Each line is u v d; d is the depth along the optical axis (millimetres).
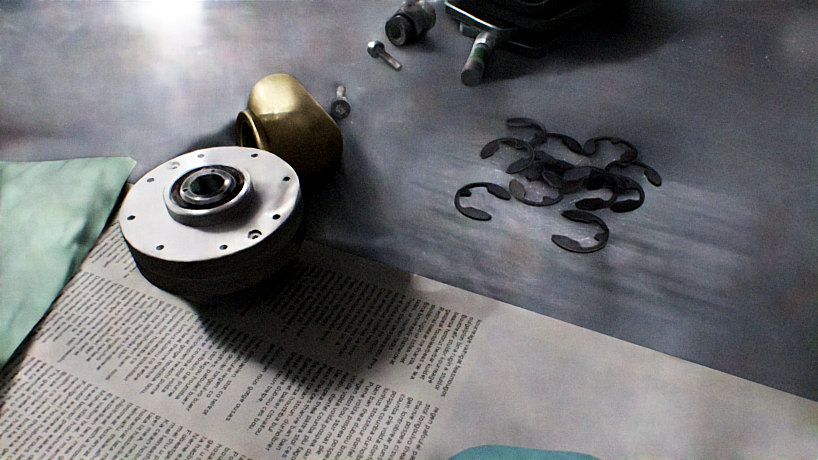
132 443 227
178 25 481
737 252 290
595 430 226
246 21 483
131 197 265
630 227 304
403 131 369
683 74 409
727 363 246
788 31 449
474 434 226
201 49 451
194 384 244
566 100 389
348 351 254
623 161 336
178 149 361
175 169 278
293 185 268
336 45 450
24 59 447
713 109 378
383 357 252
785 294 271
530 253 293
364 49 445
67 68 436
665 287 275
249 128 324
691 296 271
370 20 479
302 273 286
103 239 306
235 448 224
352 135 367
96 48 457
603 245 293
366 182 334
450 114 381
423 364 249
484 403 235
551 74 413
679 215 309
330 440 226
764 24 458
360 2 504
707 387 238
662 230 302
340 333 261
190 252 240
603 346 253
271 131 305
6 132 379
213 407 237
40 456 224
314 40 457
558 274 283
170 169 278
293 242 262
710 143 353
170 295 279
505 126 370
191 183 260
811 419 227
